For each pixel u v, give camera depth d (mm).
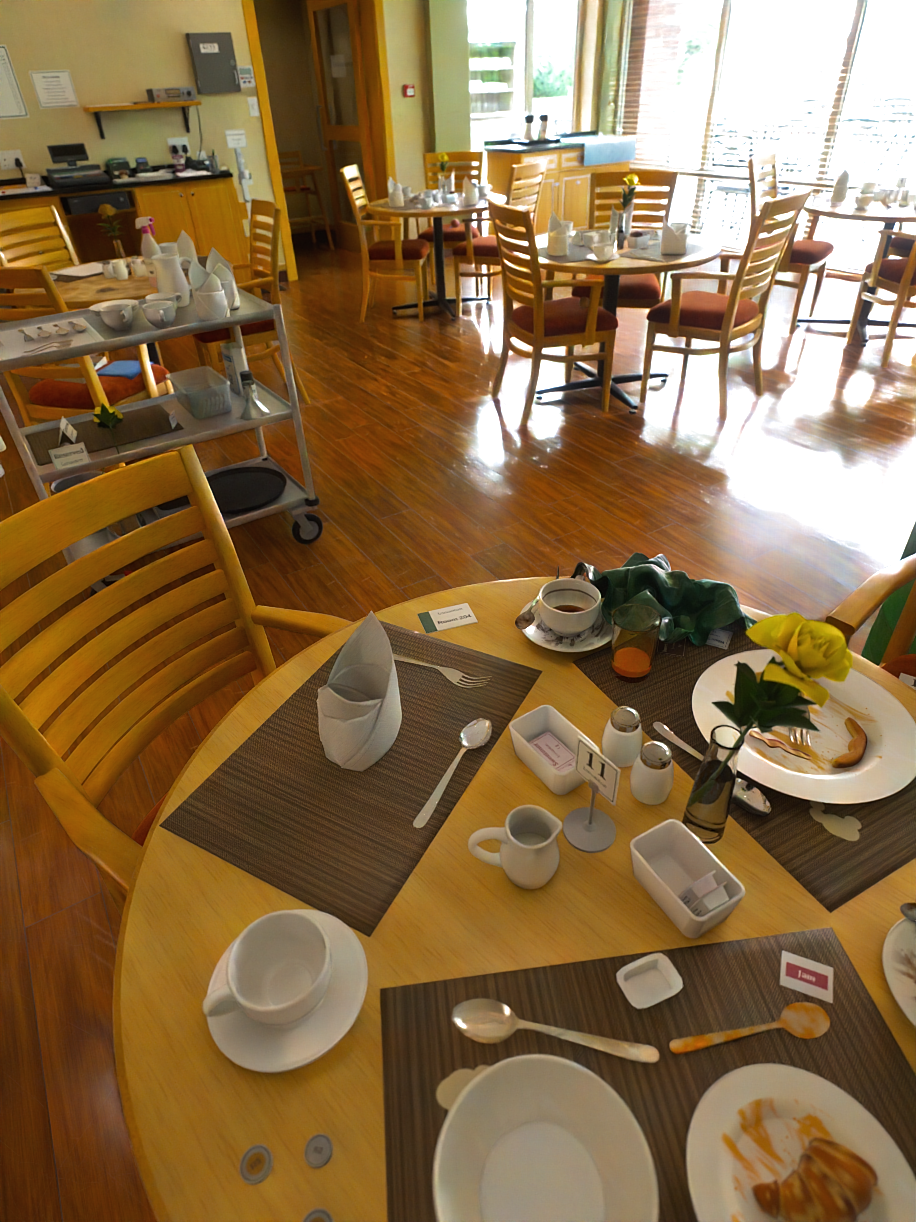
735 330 3357
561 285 3214
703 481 3024
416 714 968
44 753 982
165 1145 584
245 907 751
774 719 659
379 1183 558
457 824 824
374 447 3450
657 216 4001
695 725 930
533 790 858
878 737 881
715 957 687
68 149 5104
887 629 1748
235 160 5823
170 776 1840
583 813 823
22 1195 1148
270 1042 632
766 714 671
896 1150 545
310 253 7537
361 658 928
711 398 3775
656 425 3520
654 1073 610
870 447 3220
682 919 690
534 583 1208
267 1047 627
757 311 3497
